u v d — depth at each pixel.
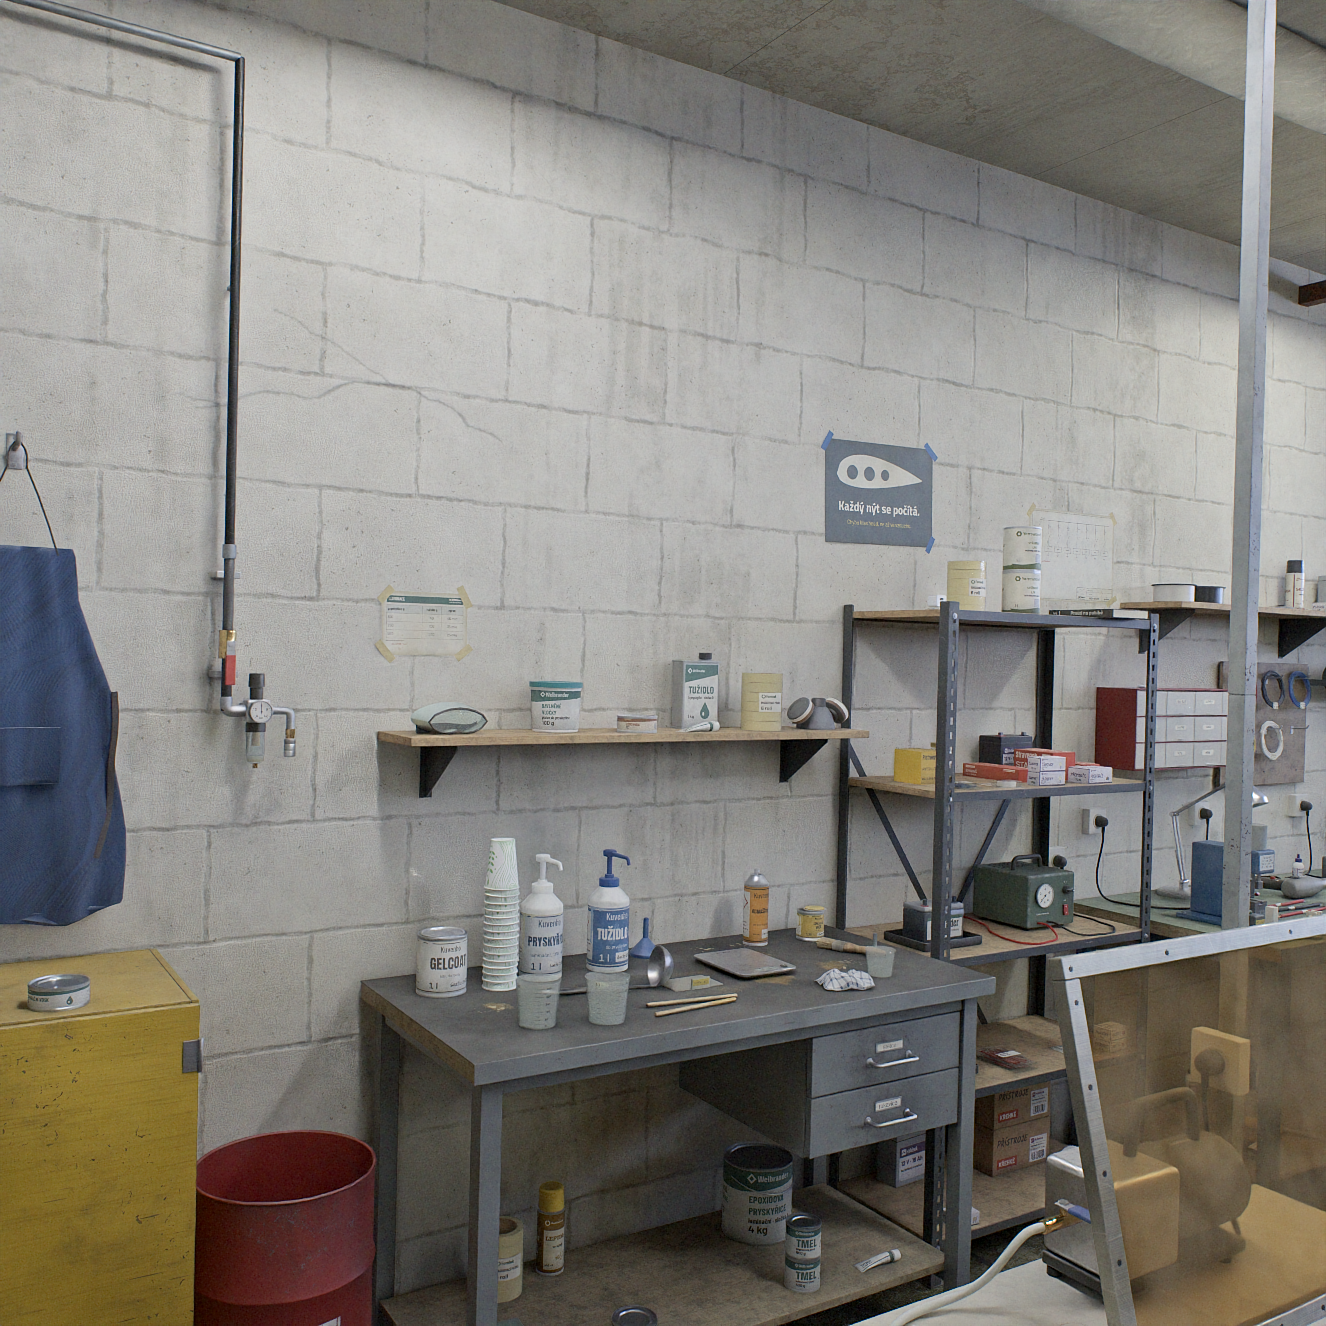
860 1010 2.755
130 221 2.532
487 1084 2.308
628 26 3.050
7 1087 2.037
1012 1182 3.610
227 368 2.640
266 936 2.709
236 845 2.671
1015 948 3.378
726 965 2.961
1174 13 2.901
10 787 2.364
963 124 3.551
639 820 3.212
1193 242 4.386
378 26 2.799
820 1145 2.751
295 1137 2.695
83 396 2.492
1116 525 4.197
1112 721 4.102
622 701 3.177
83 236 2.486
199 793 2.628
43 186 2.446
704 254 3.282
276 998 2.724
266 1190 2.676
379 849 2.841
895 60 3.189
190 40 2.521
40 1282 2.070
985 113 3.475
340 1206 2.413
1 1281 2.039
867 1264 2.978
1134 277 4.219
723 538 3.334
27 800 2.392
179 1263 2.188
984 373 3.847
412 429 2.862
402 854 2.871
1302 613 4.377
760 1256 3.023
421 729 2.792
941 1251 3.237
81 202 2.482
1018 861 3.840
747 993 2.784
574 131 3.069
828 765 3.546
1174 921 3.791
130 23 2.461
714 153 3.292
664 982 2.795
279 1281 2.350
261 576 2.687
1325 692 4.892
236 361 2.583
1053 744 4.052
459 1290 2.827
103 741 2.459
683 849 3.287
